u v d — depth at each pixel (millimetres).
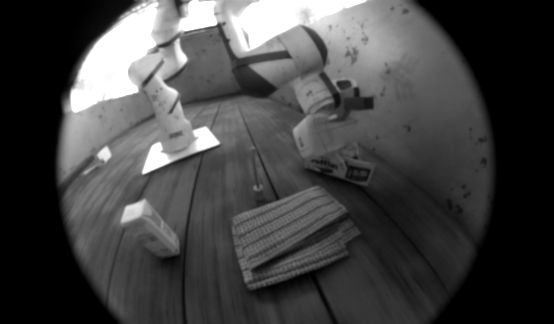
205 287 144
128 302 89
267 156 419
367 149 435
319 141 242
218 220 241
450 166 181
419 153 263
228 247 199
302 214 224
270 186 313
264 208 238
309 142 232
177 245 182
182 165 407
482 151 94
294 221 214
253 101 1363
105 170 432
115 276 113
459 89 112
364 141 453
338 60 439
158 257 170
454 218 169
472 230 112
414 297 95
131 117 1412
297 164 377
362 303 116
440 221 177
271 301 135
